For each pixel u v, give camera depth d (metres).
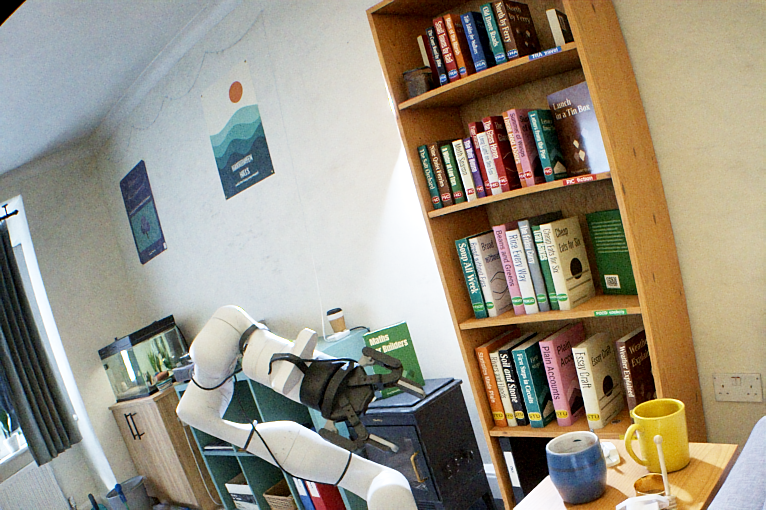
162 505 3.586
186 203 2.616
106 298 3.208
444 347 2.251
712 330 1.685
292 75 1.895
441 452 2.127
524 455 1.994
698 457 1.001
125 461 3.490
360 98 1.827
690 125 1.384
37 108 1.826
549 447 0.962
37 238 2.699
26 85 1.530
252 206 2.384
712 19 1.167
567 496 0.953
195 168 2.448
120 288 3.279
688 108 1.358
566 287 1.572
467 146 1.478
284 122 2.044
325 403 0.804
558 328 1.929
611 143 1.262
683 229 1.567
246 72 1.982
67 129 2.332
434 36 1.313
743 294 1.577
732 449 0.997
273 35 1.817
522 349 1.747
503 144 1.446
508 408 1.892
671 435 0.946
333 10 1.647
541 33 1.392
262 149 2.175
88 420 3.270
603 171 1.359
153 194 2.729
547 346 1.709
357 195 2.075
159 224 2.828
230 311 0.817
